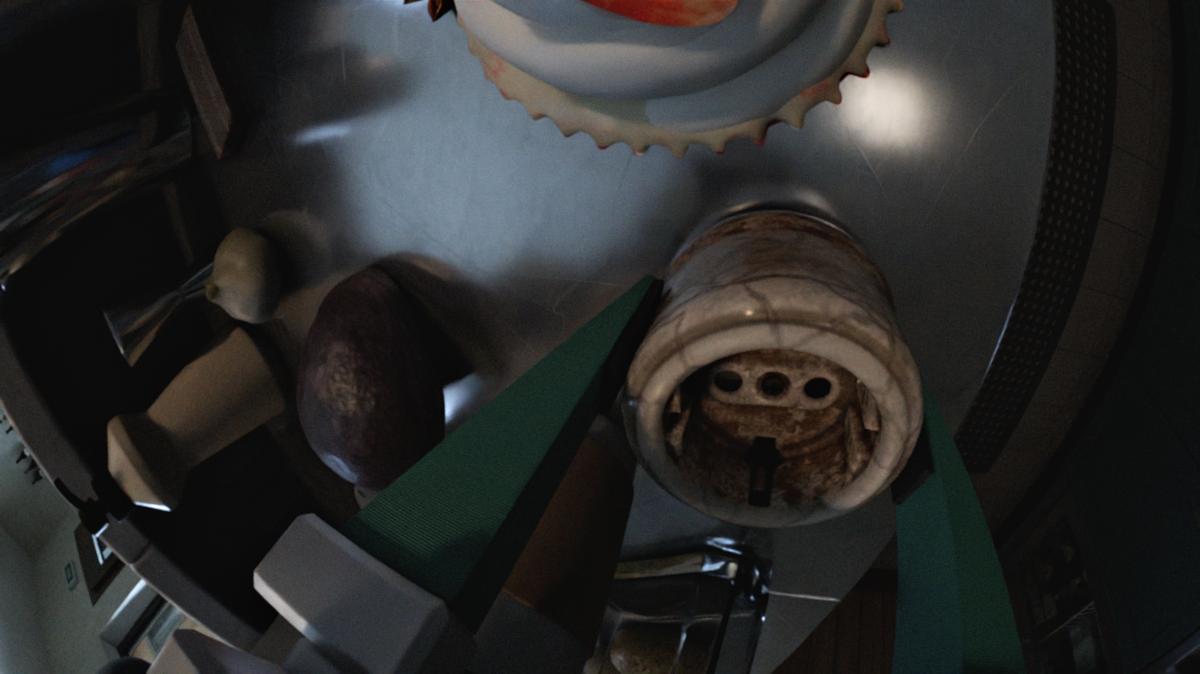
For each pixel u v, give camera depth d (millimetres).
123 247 203
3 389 70
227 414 183
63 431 120
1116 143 390
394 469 131
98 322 187
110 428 119
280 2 89
